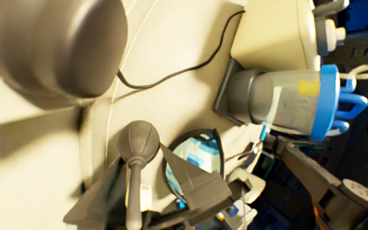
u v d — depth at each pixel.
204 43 0.173
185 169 0.066
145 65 0.141
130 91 0.142
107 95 0.109
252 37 0.135
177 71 0.163
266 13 0.109
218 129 0.241
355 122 1.300
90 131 0.083
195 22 0.153
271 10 0.100
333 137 2.105
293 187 2.992
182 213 0.056
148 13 0.114
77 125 0.074
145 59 0.139
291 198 2.603
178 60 0.162
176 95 0.177
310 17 0.053
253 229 2.212
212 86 0.205
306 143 0.779
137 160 0.073
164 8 0.122
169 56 0.154
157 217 0.053
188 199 0.051
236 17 0.187
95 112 0.087
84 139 0.080
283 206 2.724
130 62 0.130
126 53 0.122
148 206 0.144
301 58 0.097
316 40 0.066
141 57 0.135
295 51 0.094
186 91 0.183
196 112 0.203
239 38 0.166
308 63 0.095
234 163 0.318
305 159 0.159
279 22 0.088
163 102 0.170
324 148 0.632
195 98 0.195
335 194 0.058
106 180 0.062
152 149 0.096
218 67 0.200
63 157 0.054
